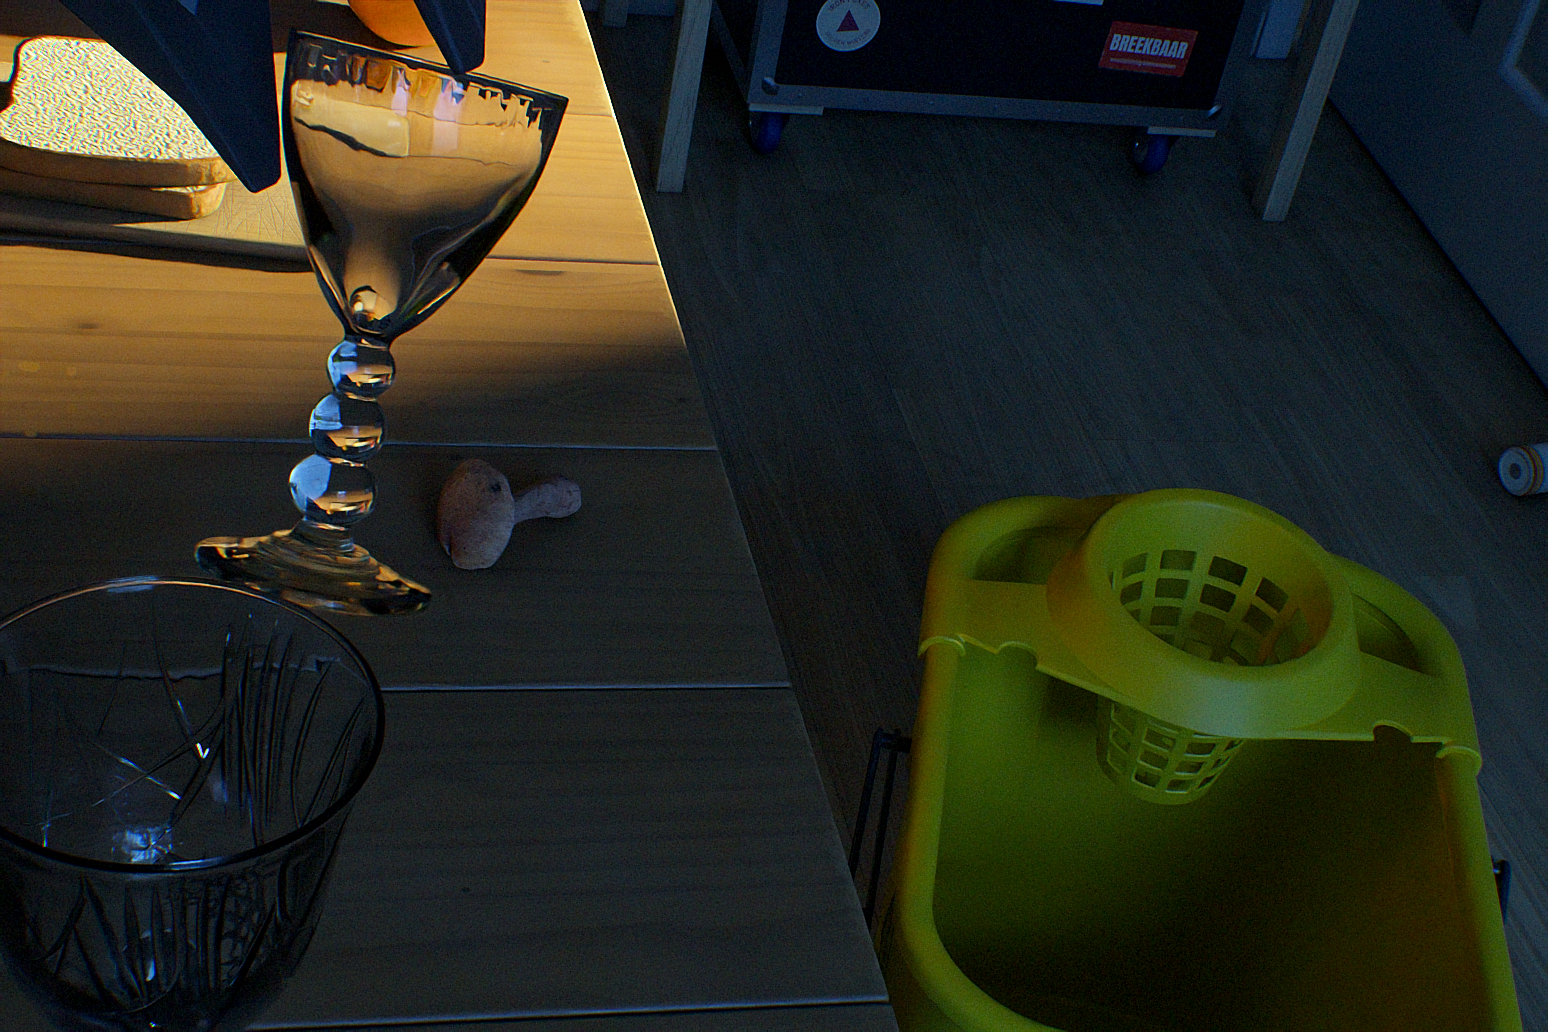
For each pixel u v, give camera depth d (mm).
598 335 948
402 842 694
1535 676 2139
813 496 2186
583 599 804
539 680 765
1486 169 2732
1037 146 2895
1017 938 1658
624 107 2795
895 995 1251
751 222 2609
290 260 956
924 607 1377
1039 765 1578
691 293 2458
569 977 661
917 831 1207
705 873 704
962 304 2535
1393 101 2970
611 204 1041
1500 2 2718
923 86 2655
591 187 1051
